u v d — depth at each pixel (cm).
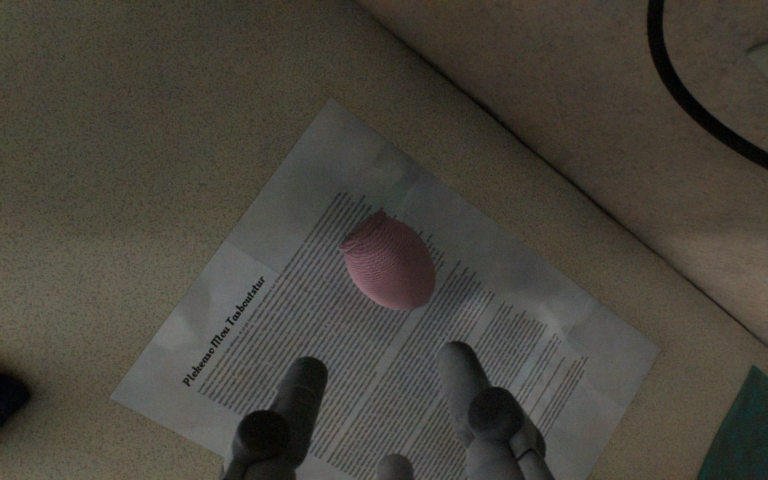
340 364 29.2
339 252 28.9
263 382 28.0
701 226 27.5
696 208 26.0
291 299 28.3
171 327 26.6
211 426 27.3
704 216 26.2
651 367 35.2
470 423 9.1
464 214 31.0
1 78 24.3
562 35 20.1
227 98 27.1
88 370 25.7
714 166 21.7
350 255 25.5
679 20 15.8
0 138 24.4
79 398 25.6
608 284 34.1
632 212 31.6
